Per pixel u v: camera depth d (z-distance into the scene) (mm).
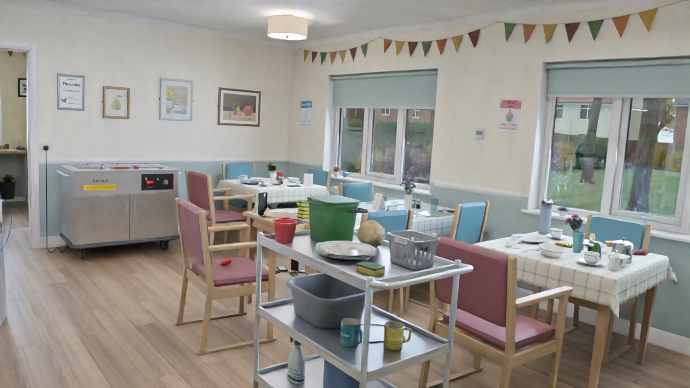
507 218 4435
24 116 7457
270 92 6717
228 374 2811
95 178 4709
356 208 2316
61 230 5247
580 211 4081
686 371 3095
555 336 2551
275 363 2981
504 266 2260
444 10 4460
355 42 5882
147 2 4732
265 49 6578
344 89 6182
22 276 4208
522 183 4309
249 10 4906
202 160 6192
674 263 3411
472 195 4712
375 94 5766
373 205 4349
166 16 5365
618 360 3236
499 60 4430
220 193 6433
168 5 4830
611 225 3524
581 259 2841
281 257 5391
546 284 2796
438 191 5023
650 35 3469
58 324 3302
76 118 5202
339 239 2287
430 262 1970
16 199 7213
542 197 4329
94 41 5212
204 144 6199
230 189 5560
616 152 3839
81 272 4439
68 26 5026
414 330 2200
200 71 6036
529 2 3986
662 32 3407
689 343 3332
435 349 1978
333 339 2060
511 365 2316
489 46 4502
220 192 5821
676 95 3417
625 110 3786
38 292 3862
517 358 2345
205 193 4924
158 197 5140
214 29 6006
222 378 2761
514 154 4357
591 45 3799
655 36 3444
